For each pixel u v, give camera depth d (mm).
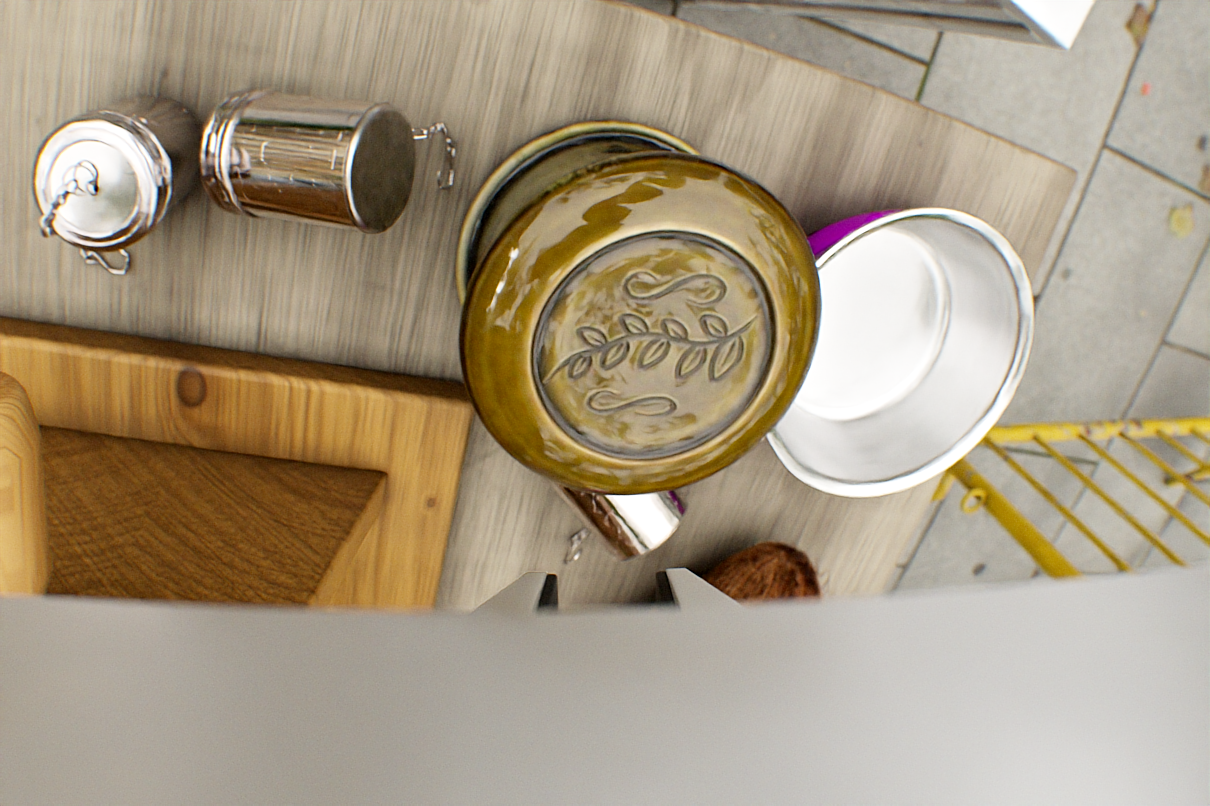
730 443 265
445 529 338
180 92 249
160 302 283
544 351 235
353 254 292
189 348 287
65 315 276
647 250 226
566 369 240
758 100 295
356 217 227
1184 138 1217
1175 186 1263
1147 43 1113
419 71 265
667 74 284
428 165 282
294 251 286
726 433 262
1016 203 341
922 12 461
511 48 268
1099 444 1537
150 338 286
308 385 293
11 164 244
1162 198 1270
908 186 326
